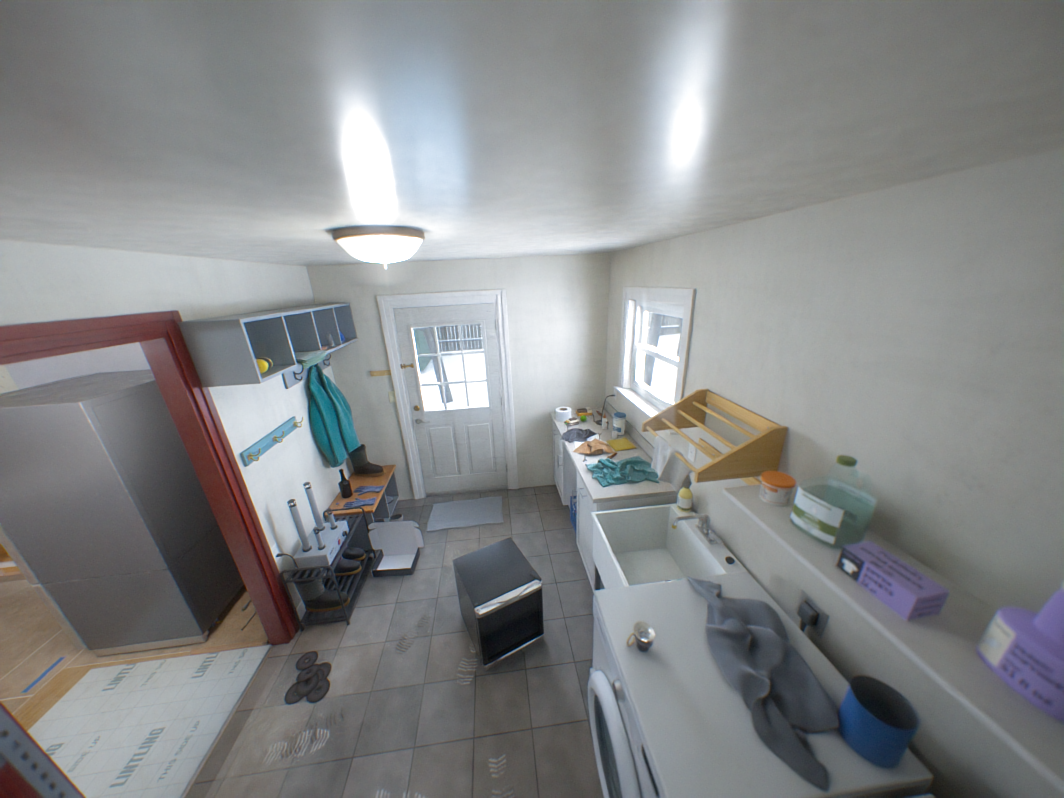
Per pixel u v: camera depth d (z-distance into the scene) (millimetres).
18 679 2247
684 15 287
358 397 3452
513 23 286
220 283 2029
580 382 3644
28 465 1863
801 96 435
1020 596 814
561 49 321
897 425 1030
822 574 978
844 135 576
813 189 973
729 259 1673
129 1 248
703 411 1950
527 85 377
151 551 2113
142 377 2270
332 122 439
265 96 374
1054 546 757
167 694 2112
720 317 1771
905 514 1029
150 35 281
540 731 1847
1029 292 762
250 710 2009
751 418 1591
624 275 2947
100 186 645
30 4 248
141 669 2262
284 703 2034
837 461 1053
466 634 2373
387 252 1272
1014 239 778
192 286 1835
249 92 365
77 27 270
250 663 2260
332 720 1941
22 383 3096
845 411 1178
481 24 285
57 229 1008
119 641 2315
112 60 308
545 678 2089
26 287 1179
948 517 931
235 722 1957
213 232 1168
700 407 1853
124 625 2276
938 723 994
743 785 908
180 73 330
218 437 1907
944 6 294
